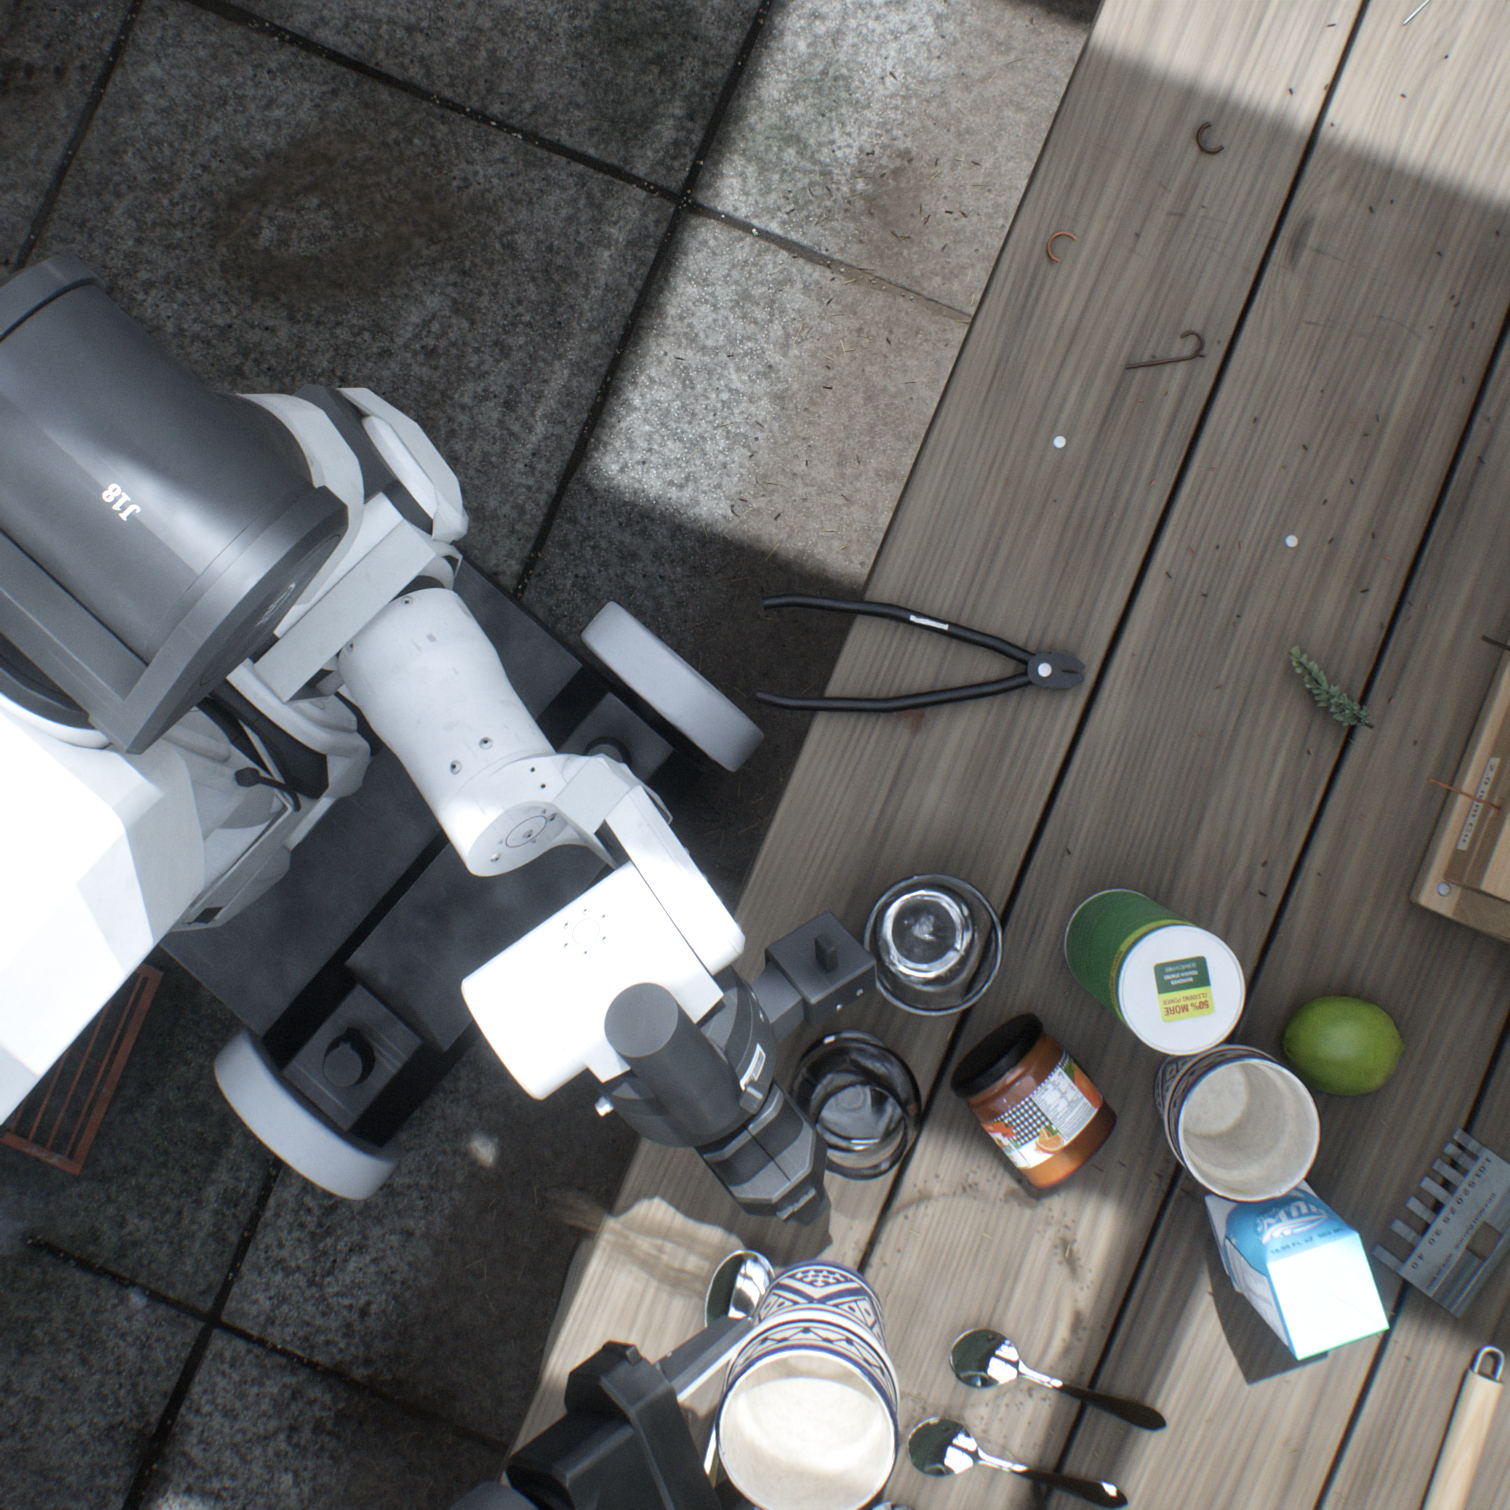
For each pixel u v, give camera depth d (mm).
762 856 1289
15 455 755
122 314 794
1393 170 1321
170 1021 2129
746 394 2179
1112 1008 1145
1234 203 1321
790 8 2212
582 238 2193
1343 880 1285
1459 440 1309
